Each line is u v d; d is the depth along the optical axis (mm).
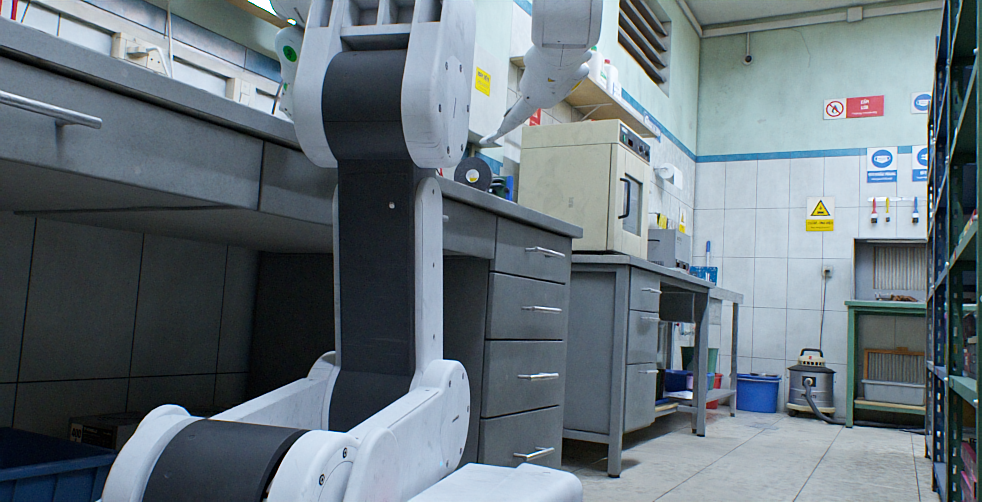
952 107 2287
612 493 2641
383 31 984
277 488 638
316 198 1160
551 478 996
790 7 6039
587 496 2572
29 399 1513
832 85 5951
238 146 1022
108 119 854
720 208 6270
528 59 1278
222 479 654
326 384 1023
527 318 1823
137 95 886
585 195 3101
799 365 5580
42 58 775
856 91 5862
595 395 3022
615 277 3035
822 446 4110
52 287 1552
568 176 3148
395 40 998
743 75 6296
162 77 900
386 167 981
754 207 6139
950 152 2237
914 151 5622
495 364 1681
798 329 5881
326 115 956
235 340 1981
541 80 1302
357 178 994
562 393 2039
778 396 5899
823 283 5830
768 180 6109
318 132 968
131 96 892
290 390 955
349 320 1021
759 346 6006
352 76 950
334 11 989
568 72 1251
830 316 5781
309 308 1922
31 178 923
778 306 5970
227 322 1957
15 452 1391
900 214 5626
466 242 1563
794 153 6034
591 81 3561
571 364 3086
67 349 1581
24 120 772
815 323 5827
